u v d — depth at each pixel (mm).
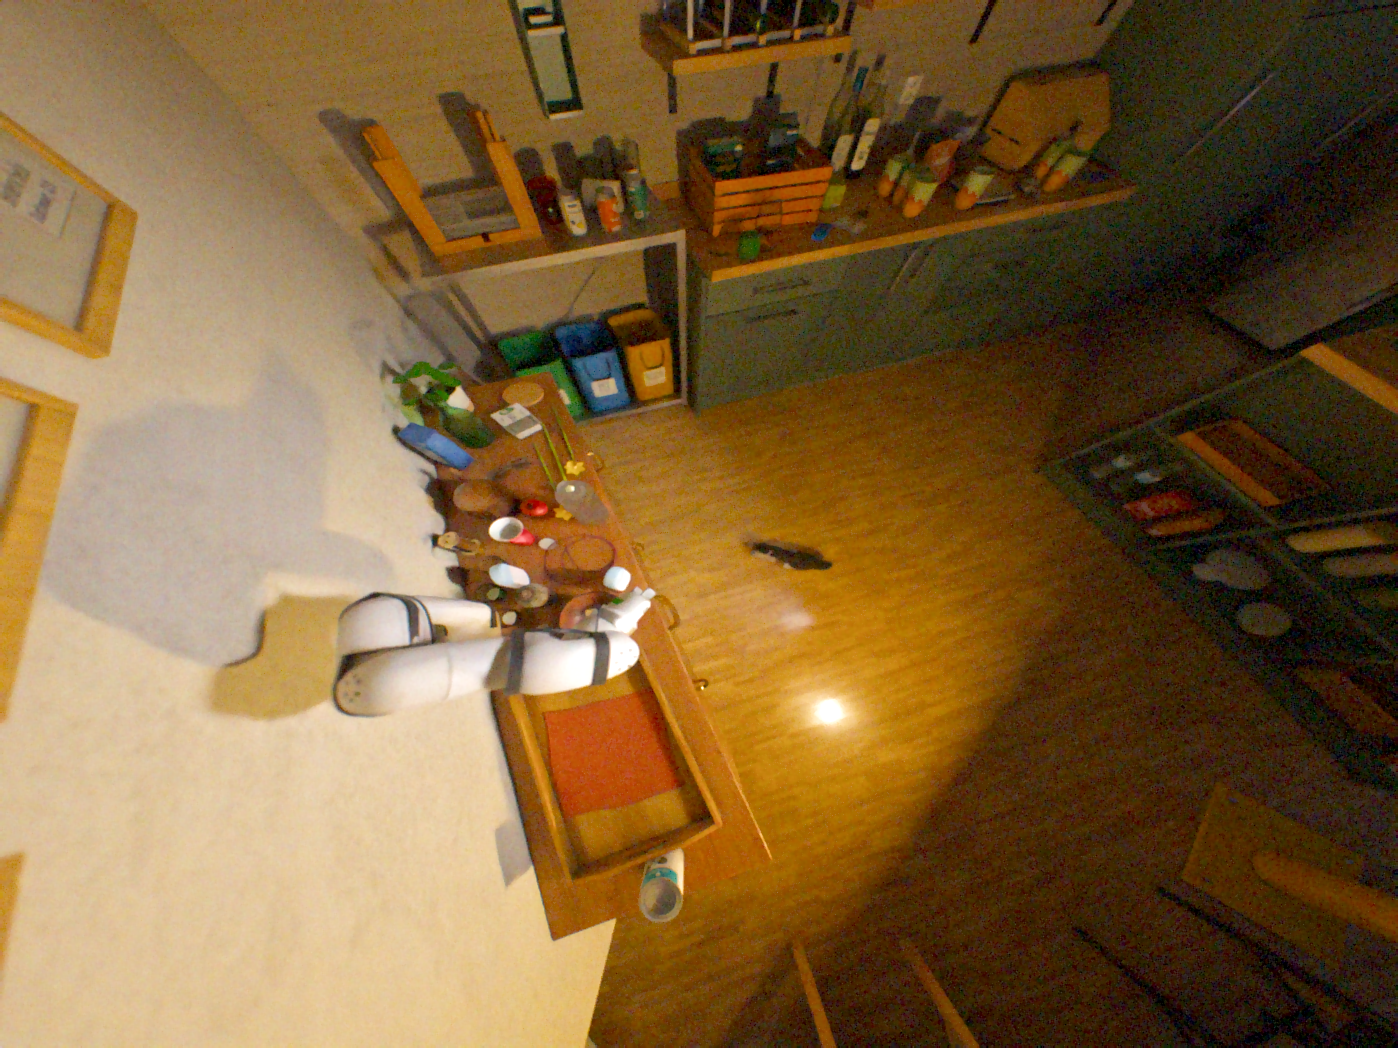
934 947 1194
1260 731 1424
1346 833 1296
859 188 1368
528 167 1170
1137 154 1323
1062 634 1576
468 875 542
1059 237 1520
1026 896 1240
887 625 1600
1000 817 1327
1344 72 1159
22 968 223
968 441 1978
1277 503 1235
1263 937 1193
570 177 1225
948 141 1192
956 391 2117
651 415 2076
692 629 1604
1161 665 1522
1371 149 1955
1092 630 1581
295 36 838
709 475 1914
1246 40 1064
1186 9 1124
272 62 861
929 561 1713
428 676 339
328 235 1070
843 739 1431
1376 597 1164
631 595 557
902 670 1527
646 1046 1115
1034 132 1294
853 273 1396
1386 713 1232
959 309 1797
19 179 398
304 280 847
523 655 388
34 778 255
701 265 1237
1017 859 1279
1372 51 1119
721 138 1145
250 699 391
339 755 449
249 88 886
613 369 1722
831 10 863
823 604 1640
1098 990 1150
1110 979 1159
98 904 256
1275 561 1447
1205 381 2124
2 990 215
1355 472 1206
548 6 892
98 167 502
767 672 1531
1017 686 1498
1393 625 1173
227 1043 280
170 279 527
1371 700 1247
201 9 777
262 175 882
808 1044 1112
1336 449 1219
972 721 1450
